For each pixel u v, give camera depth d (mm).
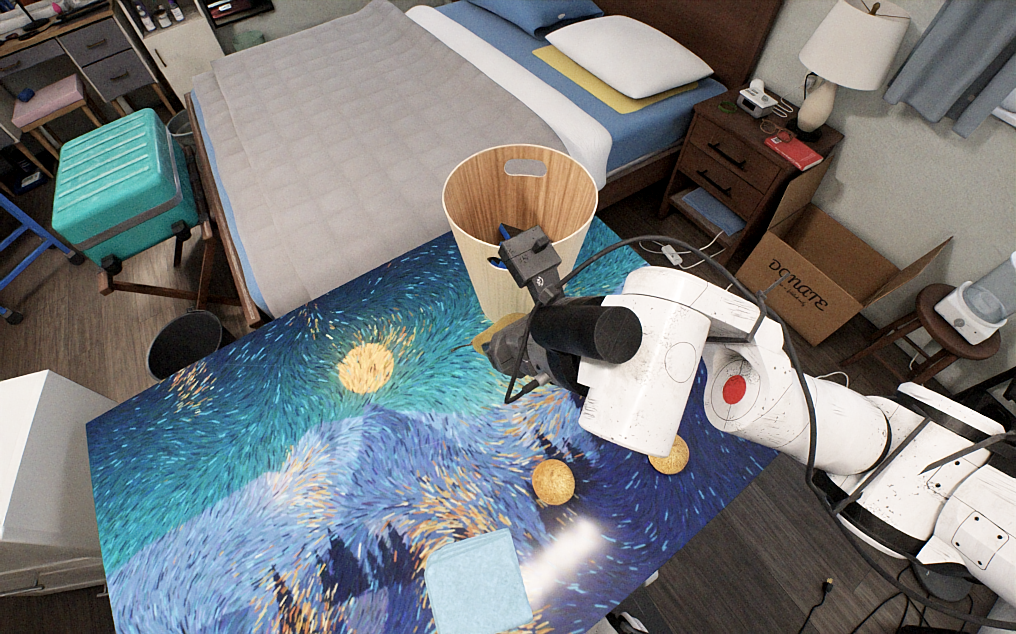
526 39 1880
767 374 264
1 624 1075
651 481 694
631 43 1540
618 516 666
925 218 1311
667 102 1567
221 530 651
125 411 762
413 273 940
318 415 762
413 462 716
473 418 758
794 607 1136
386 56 1684
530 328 314
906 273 1306
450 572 617
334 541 646
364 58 1683
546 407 768
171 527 650
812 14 1298
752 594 1162
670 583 1187
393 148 1332
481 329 859
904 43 1119
